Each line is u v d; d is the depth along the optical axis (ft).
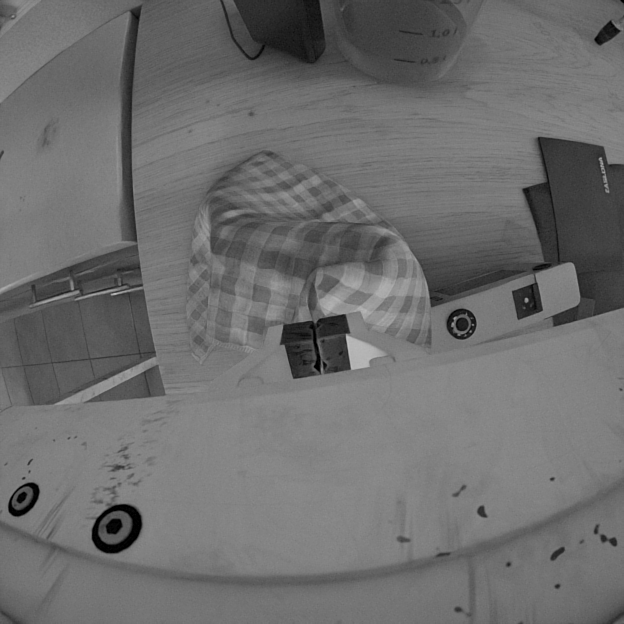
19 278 1.099
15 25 0.554
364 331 0.293
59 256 1.049
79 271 1.603
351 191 0.894
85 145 0.971
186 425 0.164
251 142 0.905
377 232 0.473
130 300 4.101
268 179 0.810
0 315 2.927
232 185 0.738
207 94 0.895
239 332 0.548
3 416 0.192
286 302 0.518
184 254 0.980
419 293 0.522
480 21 0.728
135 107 0.928
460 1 0.408
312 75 0.849
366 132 0.861
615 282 0.806
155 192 0.964
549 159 0.780
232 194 0.685
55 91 0.954
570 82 0.715
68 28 0.788
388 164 0.869
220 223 0.548
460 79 0.790
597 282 0.819
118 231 0.999
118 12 0.848
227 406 0.175
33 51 0.797
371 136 0.861
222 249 0.520
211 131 0.913
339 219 0.820
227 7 0.828
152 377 4.223
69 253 1.040
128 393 4.325
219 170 0.929
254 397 0.179
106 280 2.432
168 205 0.964
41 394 4.661
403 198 0.878
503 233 0.853
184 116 0.915
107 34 0.887
